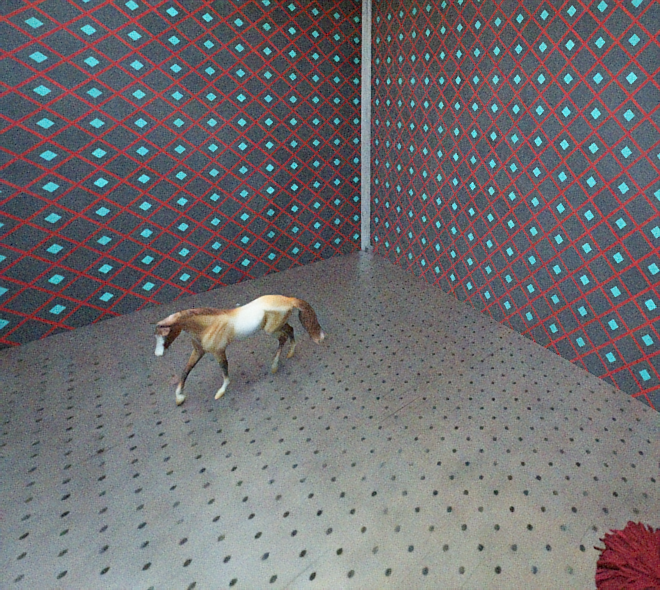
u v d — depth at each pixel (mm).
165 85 823
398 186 1068
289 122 1006
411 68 999
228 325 597
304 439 533
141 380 639
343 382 638
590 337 679
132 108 792
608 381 659
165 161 836
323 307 860
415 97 994
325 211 1099
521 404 606
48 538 432
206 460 505
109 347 718
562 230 708
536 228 749
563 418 582
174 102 836
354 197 1159
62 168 737
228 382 610
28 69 700
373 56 1124
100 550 420
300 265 1063
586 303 681
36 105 710
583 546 424
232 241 940
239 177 937
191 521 440
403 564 402
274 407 585
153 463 504
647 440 554
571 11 672
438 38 920
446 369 678
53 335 755
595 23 643
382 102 1102
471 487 476
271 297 650
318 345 729
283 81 986
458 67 877
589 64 654
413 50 990
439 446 528
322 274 1019
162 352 539
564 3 681
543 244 739
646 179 598
